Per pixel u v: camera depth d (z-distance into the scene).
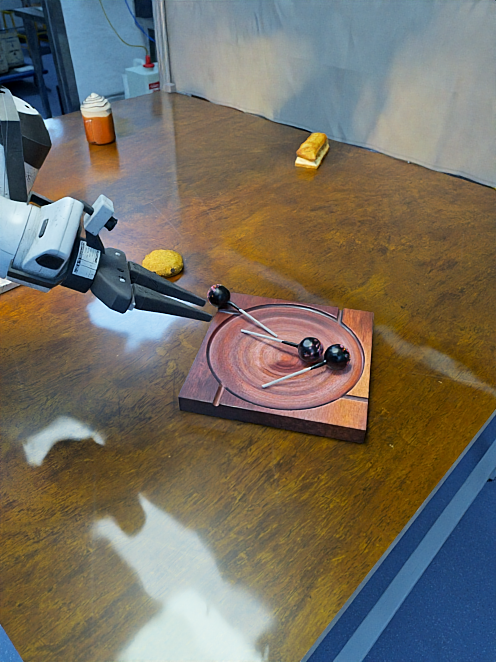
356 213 1.161
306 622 0.501
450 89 1.232
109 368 0.773
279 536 0.568
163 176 1.314
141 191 1.246
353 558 0.550
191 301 0.688
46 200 0.562
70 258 0.562
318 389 0.715
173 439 0.671
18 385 0.745
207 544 0.561
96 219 0.562
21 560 0.547
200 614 0.506
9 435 0.675
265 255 1.021
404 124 1.355
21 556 0.550
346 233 1.090
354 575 0.536
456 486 1.636
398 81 1.312
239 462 0.643
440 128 1.290
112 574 0.536
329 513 0.590
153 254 0.972
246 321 0.828
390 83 1.332
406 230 1.101
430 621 1.329
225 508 0.595
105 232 1.091
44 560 0.547
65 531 0.572
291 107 1.586
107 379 0.755
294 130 1.583
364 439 0.672
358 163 1.383
